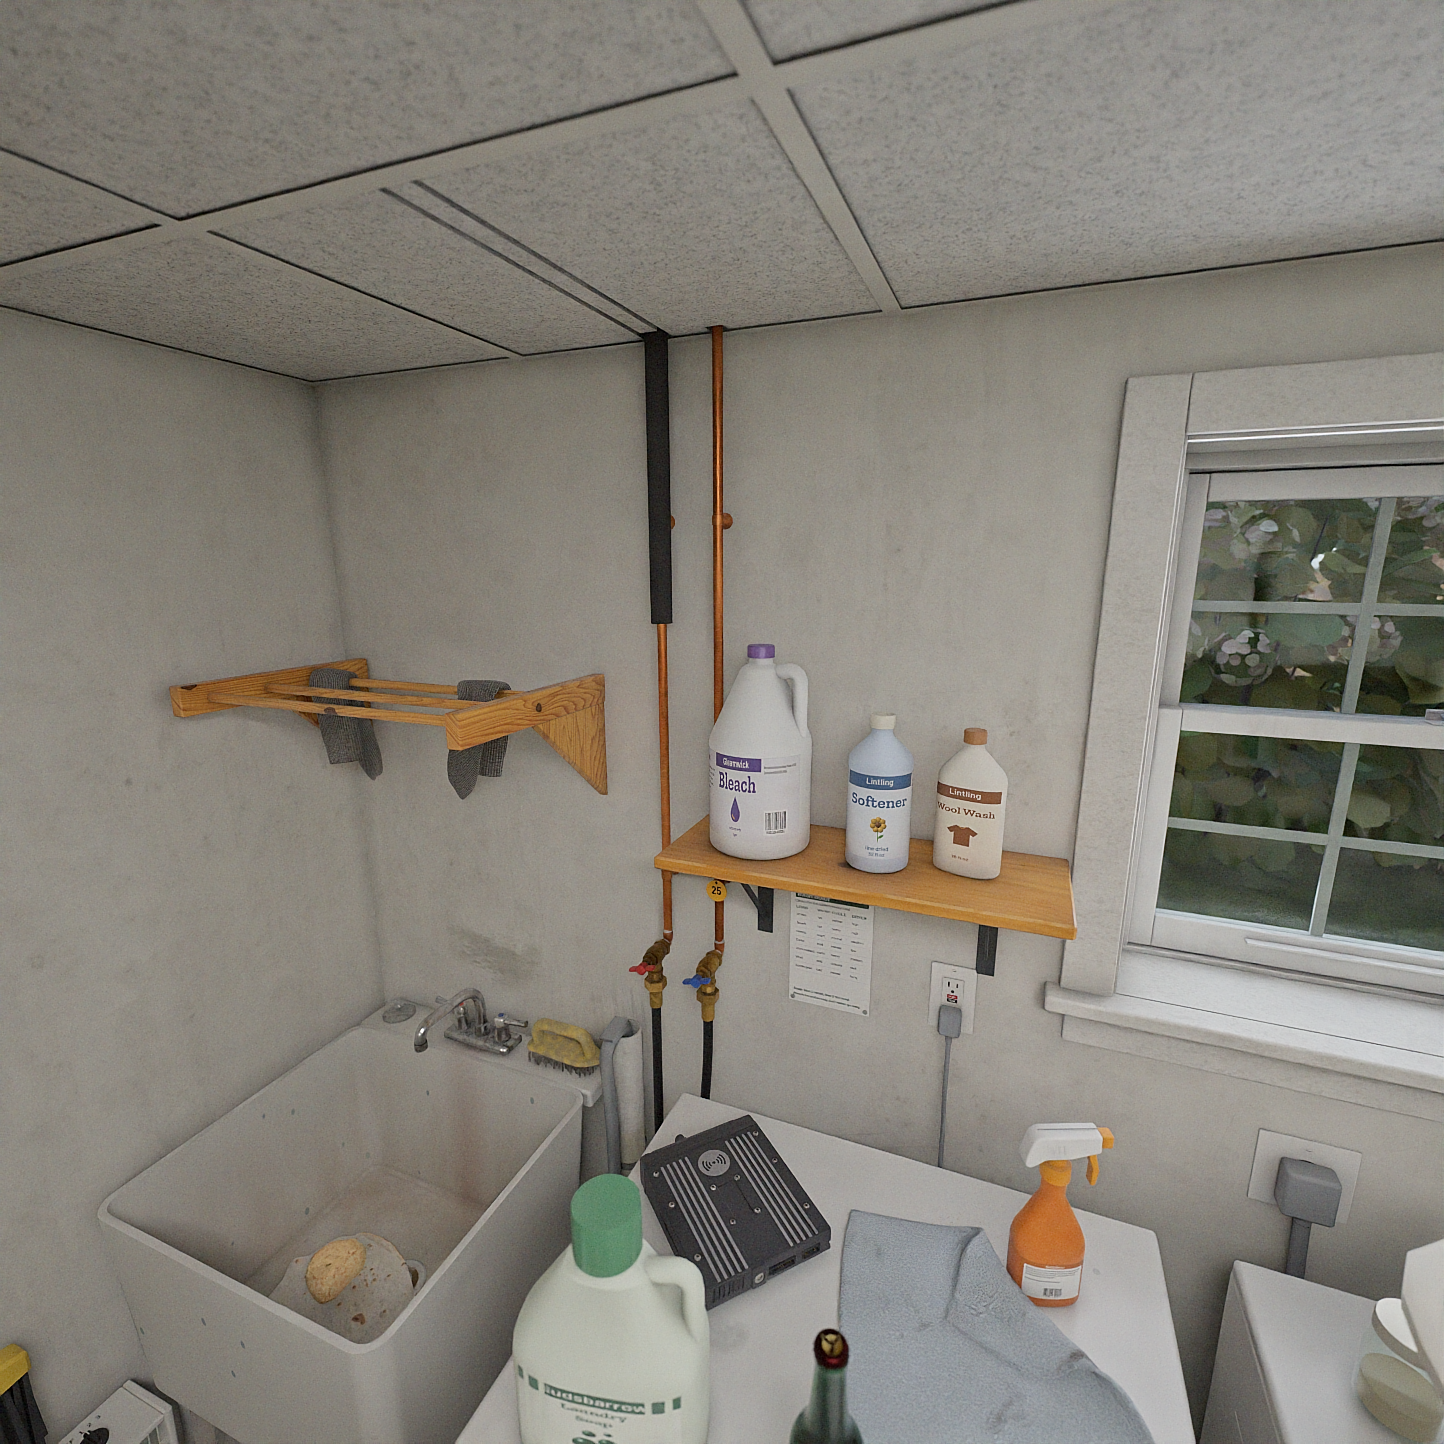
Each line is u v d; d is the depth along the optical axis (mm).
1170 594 1068
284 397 1357
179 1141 1291
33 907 1069
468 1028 1530
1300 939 1103
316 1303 1311
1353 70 505
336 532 1464
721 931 1272
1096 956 1061
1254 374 858
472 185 656
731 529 1153
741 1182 983
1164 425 901
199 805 1275
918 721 1104
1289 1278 904
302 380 1363
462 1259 1066
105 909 1154
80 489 1080
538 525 1284
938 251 800
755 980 1308
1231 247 792
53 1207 1123
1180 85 520
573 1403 676
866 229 746
